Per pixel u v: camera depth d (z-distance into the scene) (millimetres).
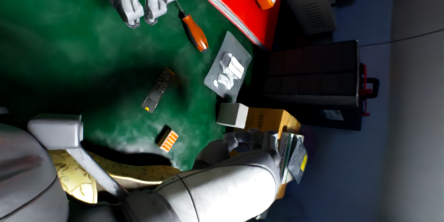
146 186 243
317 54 313
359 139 496
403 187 379
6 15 137
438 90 383
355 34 572
